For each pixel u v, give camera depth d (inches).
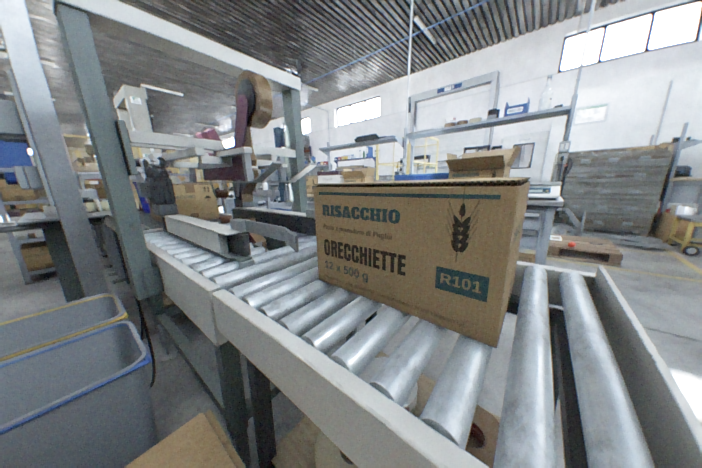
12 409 23.23
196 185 60.50
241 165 37.34
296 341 14.96
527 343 14.25
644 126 179.27
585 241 122.69
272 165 28.78
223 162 37.84
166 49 35.12
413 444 9.23
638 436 9.36
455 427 9.74
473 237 13.32
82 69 27.83
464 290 14.23
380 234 17.43
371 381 11.97
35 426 17.84
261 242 41.33
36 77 37.58
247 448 31.00
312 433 29.41
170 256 33.22
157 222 60.69
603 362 12.80
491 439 26.74
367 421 10.69
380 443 10.40
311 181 120.51
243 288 22.52
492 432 27.44
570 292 20.54
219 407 31.42
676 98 168.22
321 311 18.77
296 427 30.16
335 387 11.83
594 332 15.18
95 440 20.66
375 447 10.67
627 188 144.88
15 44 35.76
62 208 41.12
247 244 29.83
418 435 9.50
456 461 8.67
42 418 18.05
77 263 43.22
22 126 34.84
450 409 10.31
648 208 141.35
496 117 83.96
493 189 12.27
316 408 13.42
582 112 197.21
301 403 14.49
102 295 35.71
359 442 11.38
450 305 14.99
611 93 186.21
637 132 181.81
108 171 30.31
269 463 26.77
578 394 12.01
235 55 39.63
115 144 30.49
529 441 9.09
